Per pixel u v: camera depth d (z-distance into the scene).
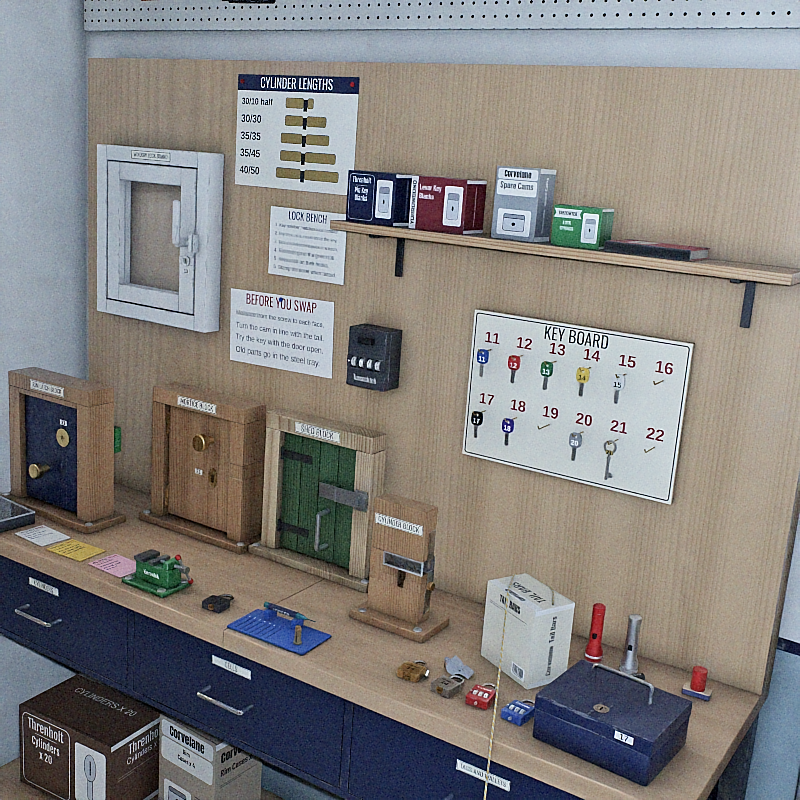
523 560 2.047
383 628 1.969
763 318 1.717
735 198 1.711
